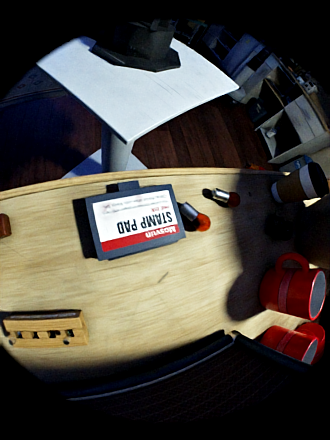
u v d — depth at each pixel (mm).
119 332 155
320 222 241
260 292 232
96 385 115
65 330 120
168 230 178
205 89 286
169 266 190
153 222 173
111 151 592
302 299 160
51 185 155
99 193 174
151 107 225
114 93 206
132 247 162
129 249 160
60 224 153
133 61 222
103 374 135
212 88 298
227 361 142
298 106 1252
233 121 1697
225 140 1558
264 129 1775
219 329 200
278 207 290
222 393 97
